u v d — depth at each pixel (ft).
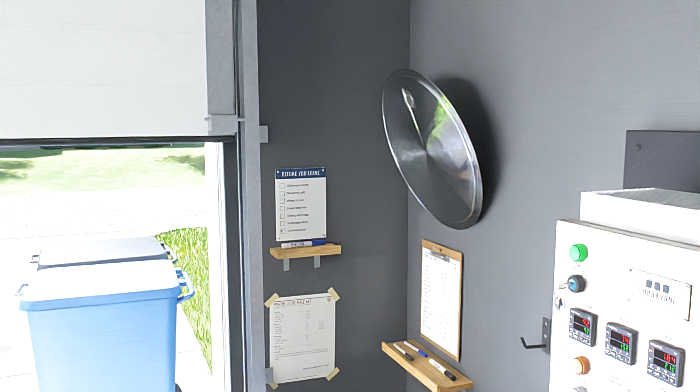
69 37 5.011
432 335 6.253
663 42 3.564
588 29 4.100
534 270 4.760
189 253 31.616
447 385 5.585
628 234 2.857
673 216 2.706
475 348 5.599
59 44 4.994
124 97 5.251
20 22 4.861
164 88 5.356
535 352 4.805
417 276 6.576
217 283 6.067
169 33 5.287
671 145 3.407
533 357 4.831
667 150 3.433
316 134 6.194
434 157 5.524
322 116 6.193
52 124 5.086
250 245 5.593
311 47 6.059
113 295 9.270
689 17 3.399
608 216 3.056
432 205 5.988
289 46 5.976
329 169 6.294
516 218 4.933
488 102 5.200
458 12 5.550
